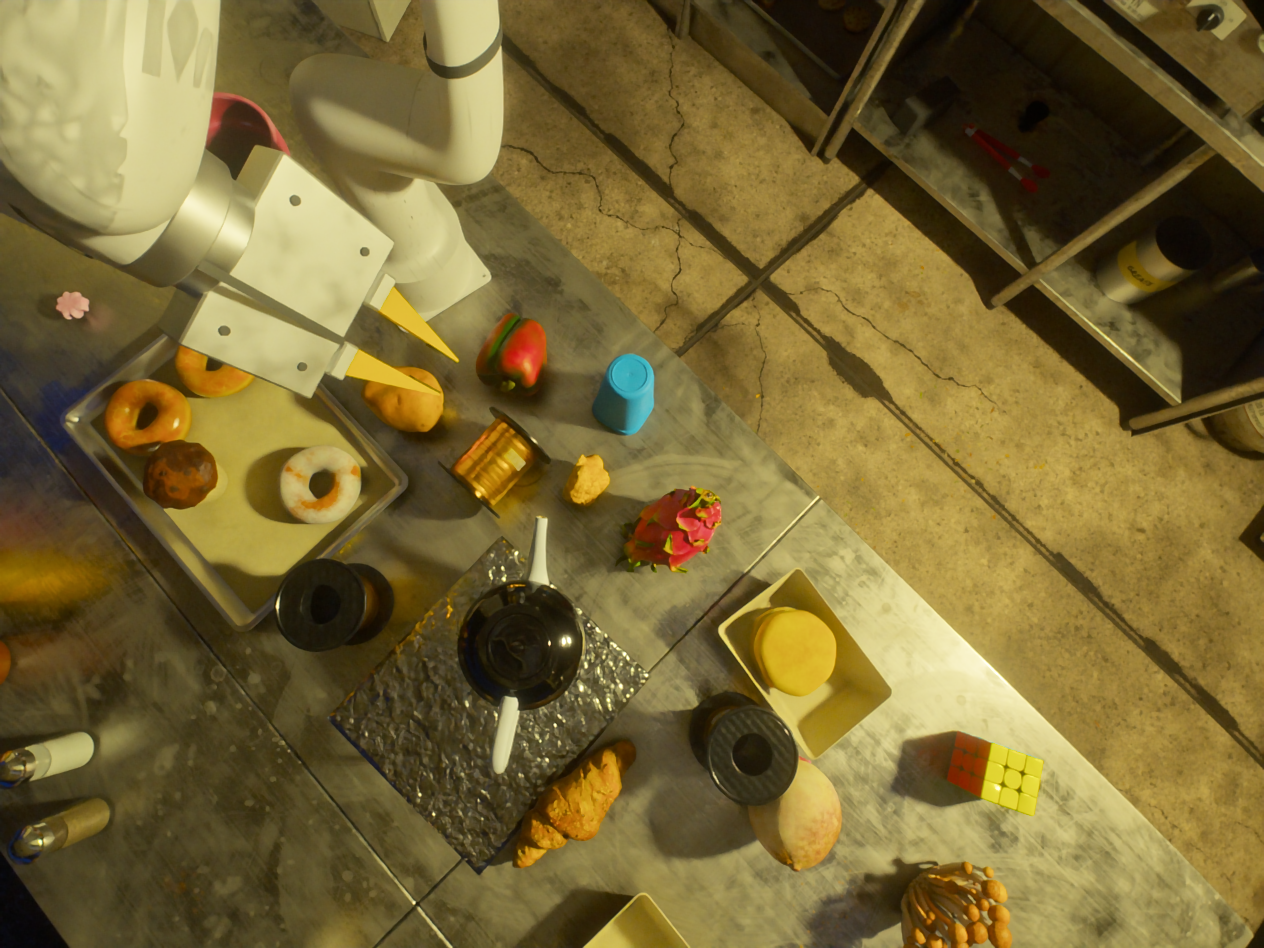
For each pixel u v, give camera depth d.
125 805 0.595
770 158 1.841
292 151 0.752
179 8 0.220
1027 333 1.749
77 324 0.696
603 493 0.676
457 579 0.651
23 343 0.689
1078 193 1.641
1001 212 1.621
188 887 0.582
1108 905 0.605
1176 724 1.536
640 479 0.680
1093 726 1.528
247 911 0.580
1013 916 0.601
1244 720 1.543
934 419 1.685
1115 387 1.723
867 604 0.660
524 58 1.886
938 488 1.644
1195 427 1.706
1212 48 1.007
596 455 0.644
